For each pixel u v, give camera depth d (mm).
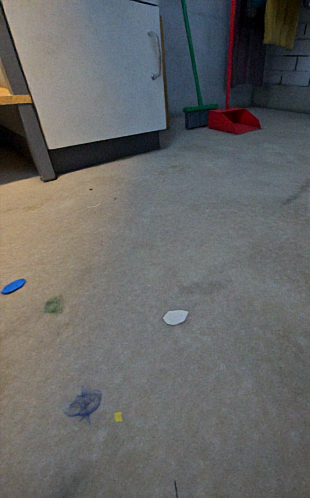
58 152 795
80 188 725
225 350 325
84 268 445
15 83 618
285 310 382
